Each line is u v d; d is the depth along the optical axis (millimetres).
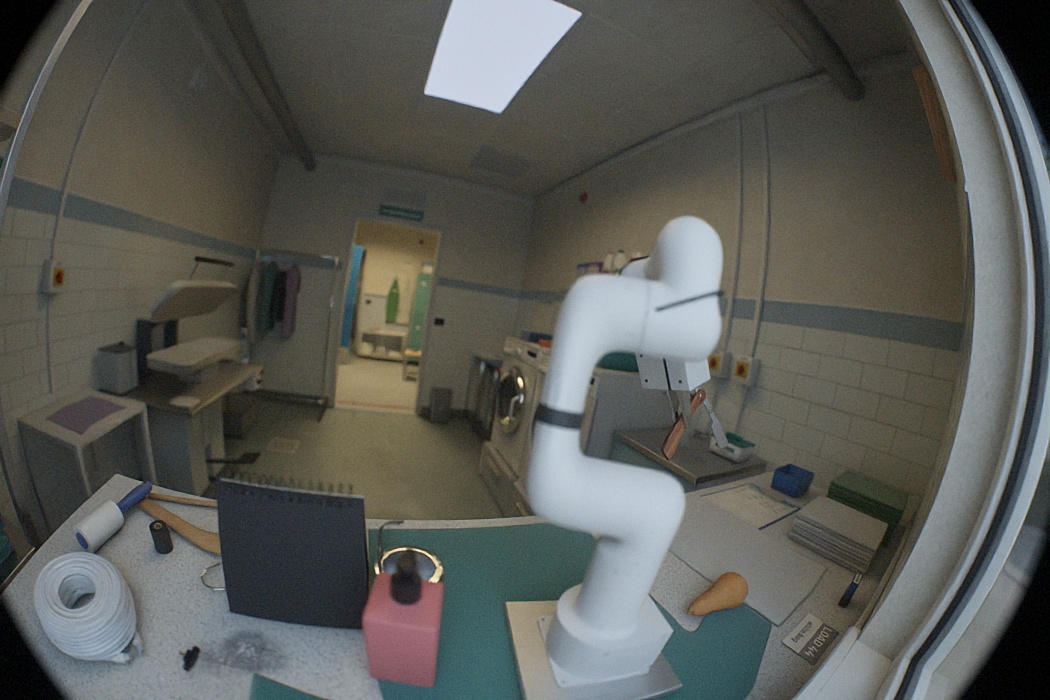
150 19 512
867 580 407
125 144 795
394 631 267
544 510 335
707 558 595
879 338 838
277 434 2620
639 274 465
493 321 4156
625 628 321
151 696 95
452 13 1210
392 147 2998
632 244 2348
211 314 2238
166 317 1242
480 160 3174
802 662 271
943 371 572
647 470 344
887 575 340
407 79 1842
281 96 1718
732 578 445
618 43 1291
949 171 296
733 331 1529
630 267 479
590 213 2910
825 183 1038
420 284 6581
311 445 2613
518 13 1185
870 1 371
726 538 671
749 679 273
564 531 688
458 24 1294
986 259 136
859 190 885
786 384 1224
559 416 337
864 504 610
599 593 326
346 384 4619
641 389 1592
